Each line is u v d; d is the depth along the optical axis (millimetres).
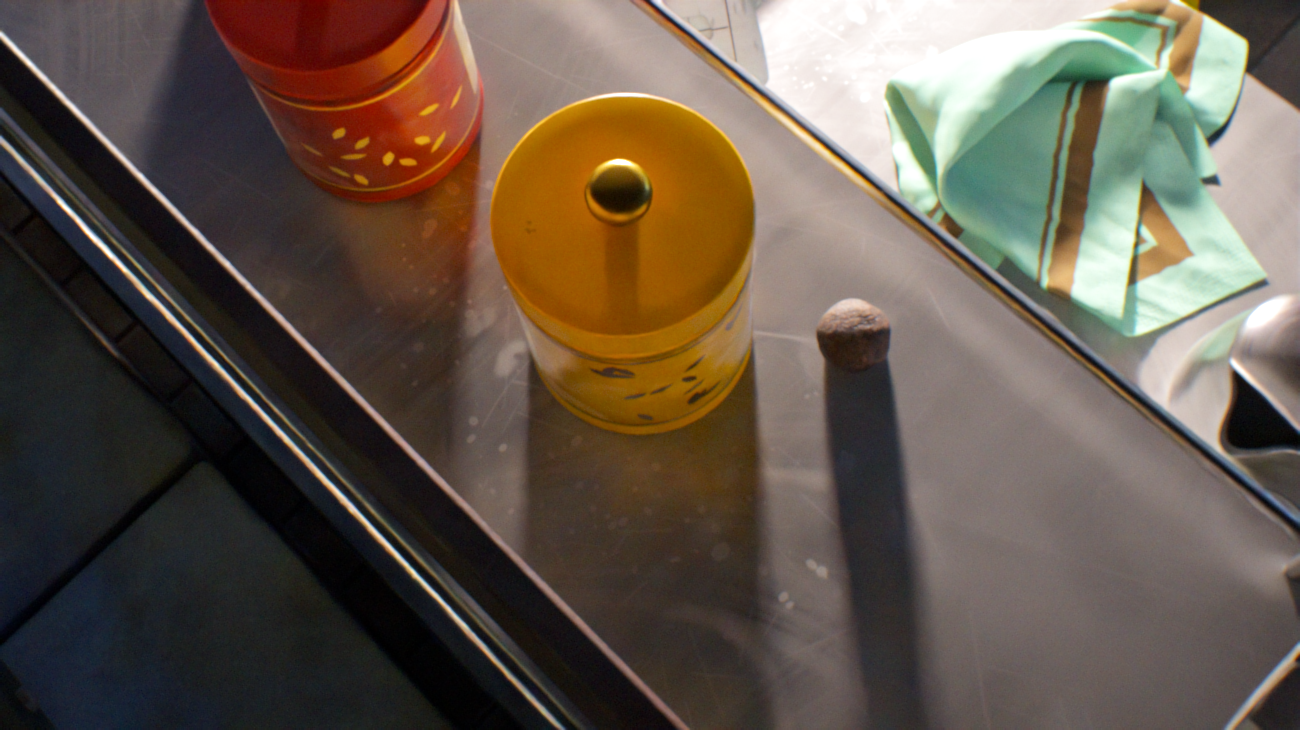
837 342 617
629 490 620
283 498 1990
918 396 620
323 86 585
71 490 859
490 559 364
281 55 580
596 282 534
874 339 615
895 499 607
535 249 541
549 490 624
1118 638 579
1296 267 1048
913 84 1093
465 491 628
